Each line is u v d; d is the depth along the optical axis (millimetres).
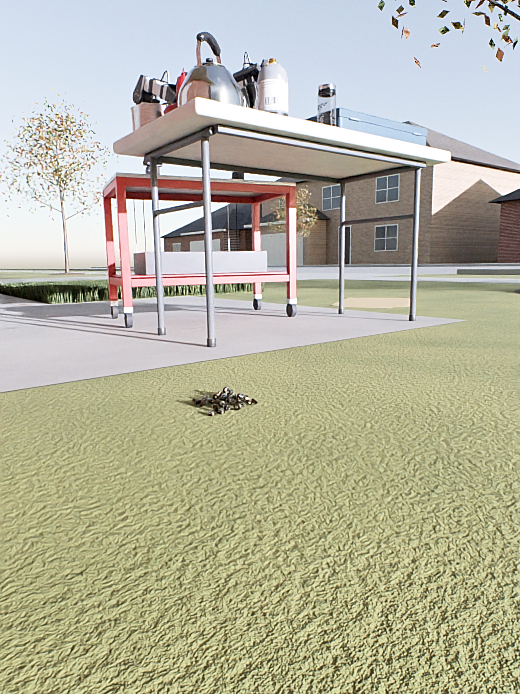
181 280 2146
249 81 2037
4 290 4705
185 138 1550
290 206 2307
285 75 1554
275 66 1537
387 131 1920
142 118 1684
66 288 3749
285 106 1567
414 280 2131
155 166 1761
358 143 1709
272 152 1808
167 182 2060
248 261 2345
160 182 2048
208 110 1341
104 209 2356
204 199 1503
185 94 1409
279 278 2341
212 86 1385
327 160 1967
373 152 1830
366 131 1849
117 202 1990
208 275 1541
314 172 2228
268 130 1505
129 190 2357
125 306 2061
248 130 1485
